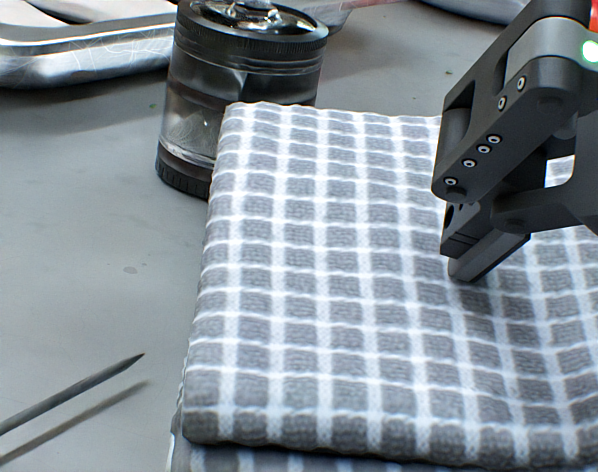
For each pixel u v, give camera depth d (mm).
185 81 582
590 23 834
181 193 596
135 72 719
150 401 440
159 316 492
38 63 658
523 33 299
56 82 673
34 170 591
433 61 848
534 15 295
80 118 656
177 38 585
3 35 619
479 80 318
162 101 697
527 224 340
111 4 772
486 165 318
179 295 509
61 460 403
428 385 344
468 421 336
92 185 587
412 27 913
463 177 325
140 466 407
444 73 829
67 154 613
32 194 568
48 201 564
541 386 352
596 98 298
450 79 820
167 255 538
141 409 435
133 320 486
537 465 335
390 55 844
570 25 290
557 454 334
